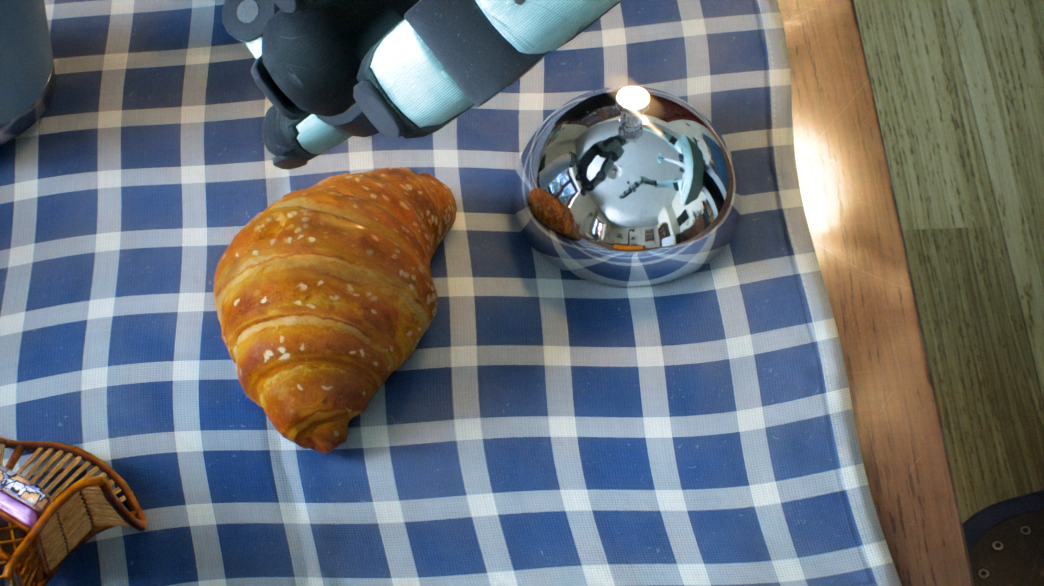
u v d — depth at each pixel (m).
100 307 1.083
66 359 1.065
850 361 1.070
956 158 2.184
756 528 1.015
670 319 1.082
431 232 1.086
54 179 1.129
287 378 1.023
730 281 1.095
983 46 2.271
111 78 1.169
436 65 0.483
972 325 2.068
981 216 2.143
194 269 1.097
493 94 0.476
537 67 1.175
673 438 1.043
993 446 1.992
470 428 1.045
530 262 1.101
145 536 1.010
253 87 1.166
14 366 1.063
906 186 2.163
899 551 1.010
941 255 2.115
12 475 0.962
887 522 1.019
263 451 1.037
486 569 1.001
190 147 1.142
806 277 1.097
